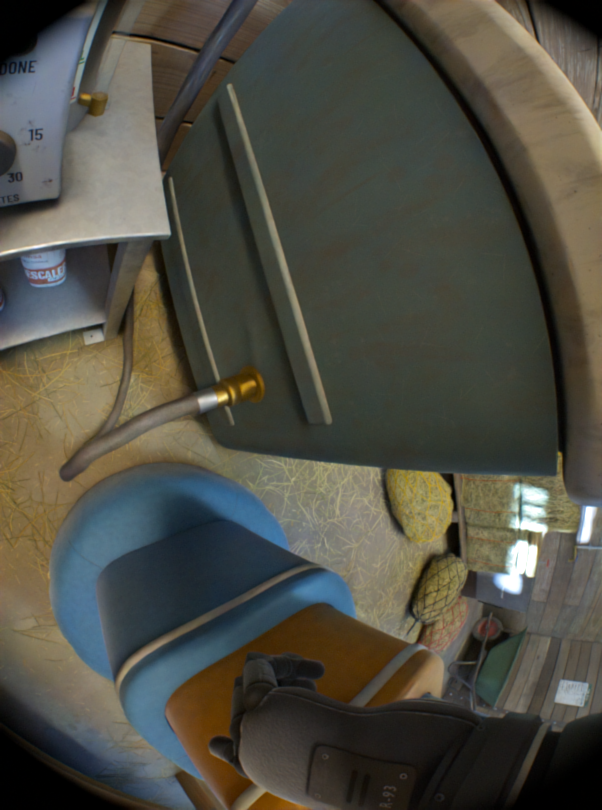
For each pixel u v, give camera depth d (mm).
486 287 157
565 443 152
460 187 142
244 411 416
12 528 340
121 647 187
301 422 330
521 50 61
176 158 357
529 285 137
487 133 116
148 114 203
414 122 139
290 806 59
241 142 244
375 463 283
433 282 181
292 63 167
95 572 330
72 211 167
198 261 387
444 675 1899
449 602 1228
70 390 471
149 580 300
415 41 109
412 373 216
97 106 128
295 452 368
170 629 212
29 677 239
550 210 107
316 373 285
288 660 135
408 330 206
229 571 323
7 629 257
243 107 229
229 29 113
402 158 157
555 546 1943
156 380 611
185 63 280
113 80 159
